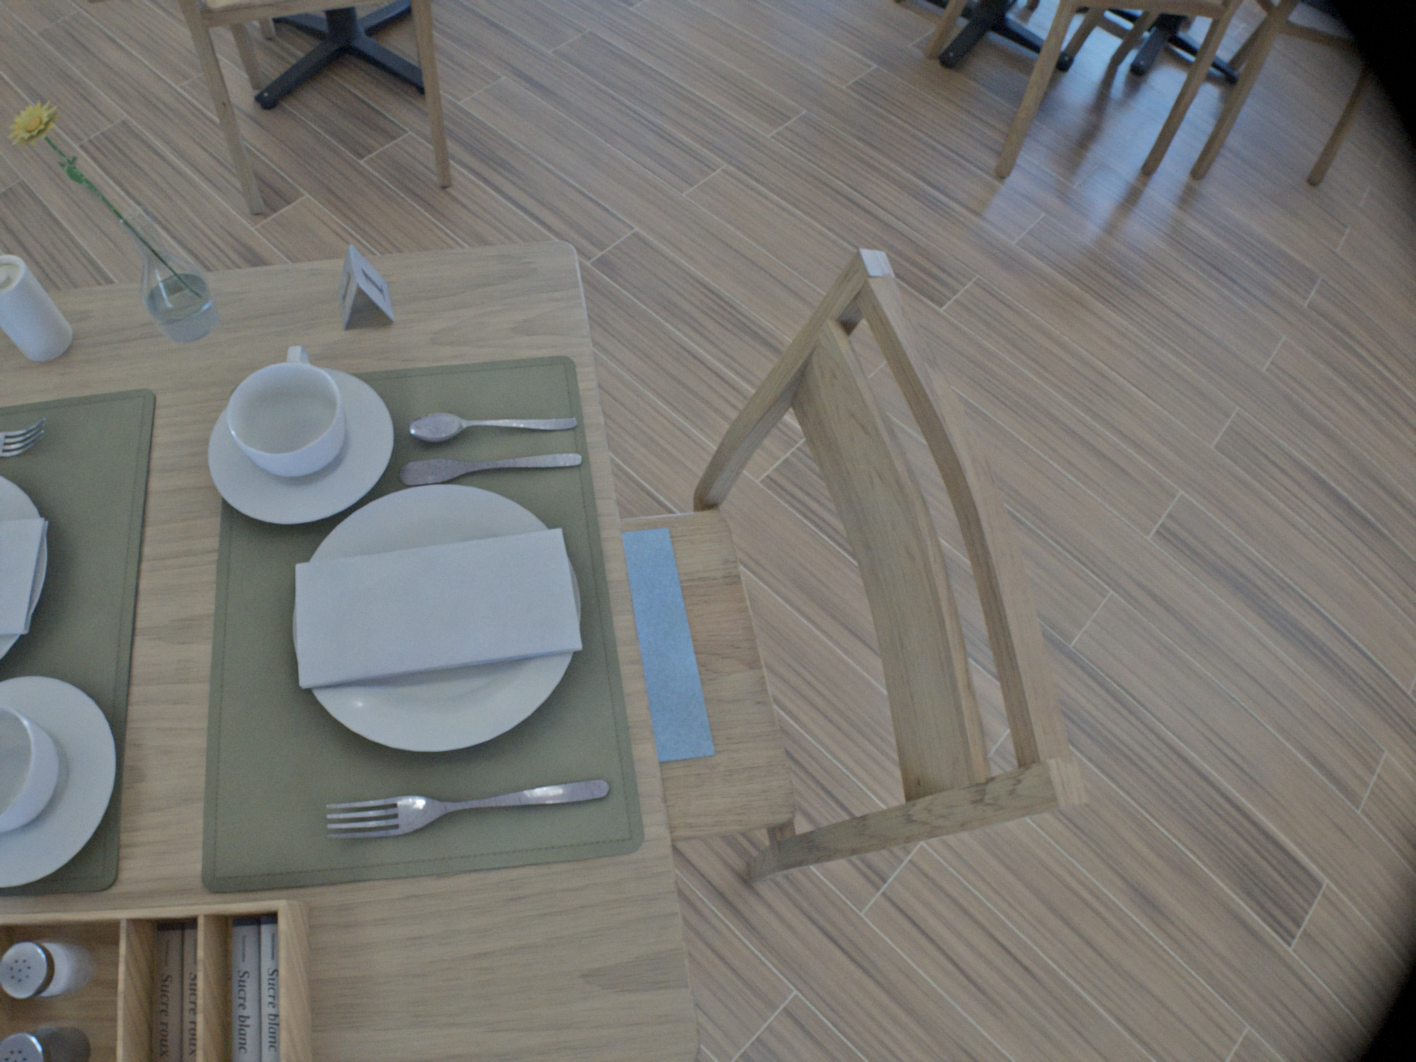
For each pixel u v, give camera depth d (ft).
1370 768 4.224
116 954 1.706
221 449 2.181
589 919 1.762
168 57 6.884
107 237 5.942
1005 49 6.944
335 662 1.901
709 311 5.594
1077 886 4.027
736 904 4.028
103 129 6.486
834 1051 3.736
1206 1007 3.742
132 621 2.040
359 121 6.440
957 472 1.950
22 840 1.761
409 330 2.434
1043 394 5.313
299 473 2.080
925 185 6.142
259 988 1.673
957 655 1.915
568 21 7.006
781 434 5.176
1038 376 5.375
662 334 5.511
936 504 4.965
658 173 6.163
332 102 6.549
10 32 7.184
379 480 2.207
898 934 3.955
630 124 6.403
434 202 6.039
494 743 1.911
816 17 7.072
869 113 6.494
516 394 2.323
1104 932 3.926
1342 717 4.361
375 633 1.931
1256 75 5.440
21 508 2.107
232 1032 1.619
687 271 5.745
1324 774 4.223
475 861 1.802
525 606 1.957
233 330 2.439
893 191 6.102
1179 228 6.014
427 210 6.005
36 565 2.026
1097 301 5.668
